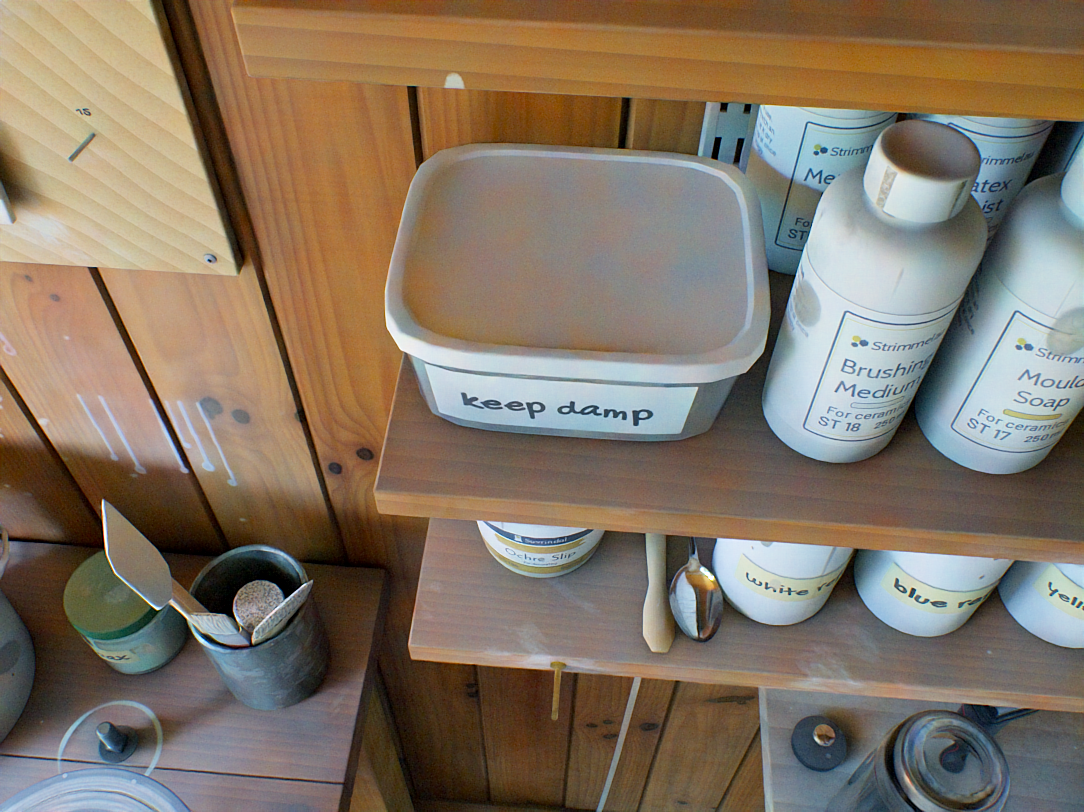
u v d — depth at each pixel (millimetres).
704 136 515
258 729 843
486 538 538
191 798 808
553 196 431
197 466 832
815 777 915
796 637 529
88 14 489
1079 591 486
